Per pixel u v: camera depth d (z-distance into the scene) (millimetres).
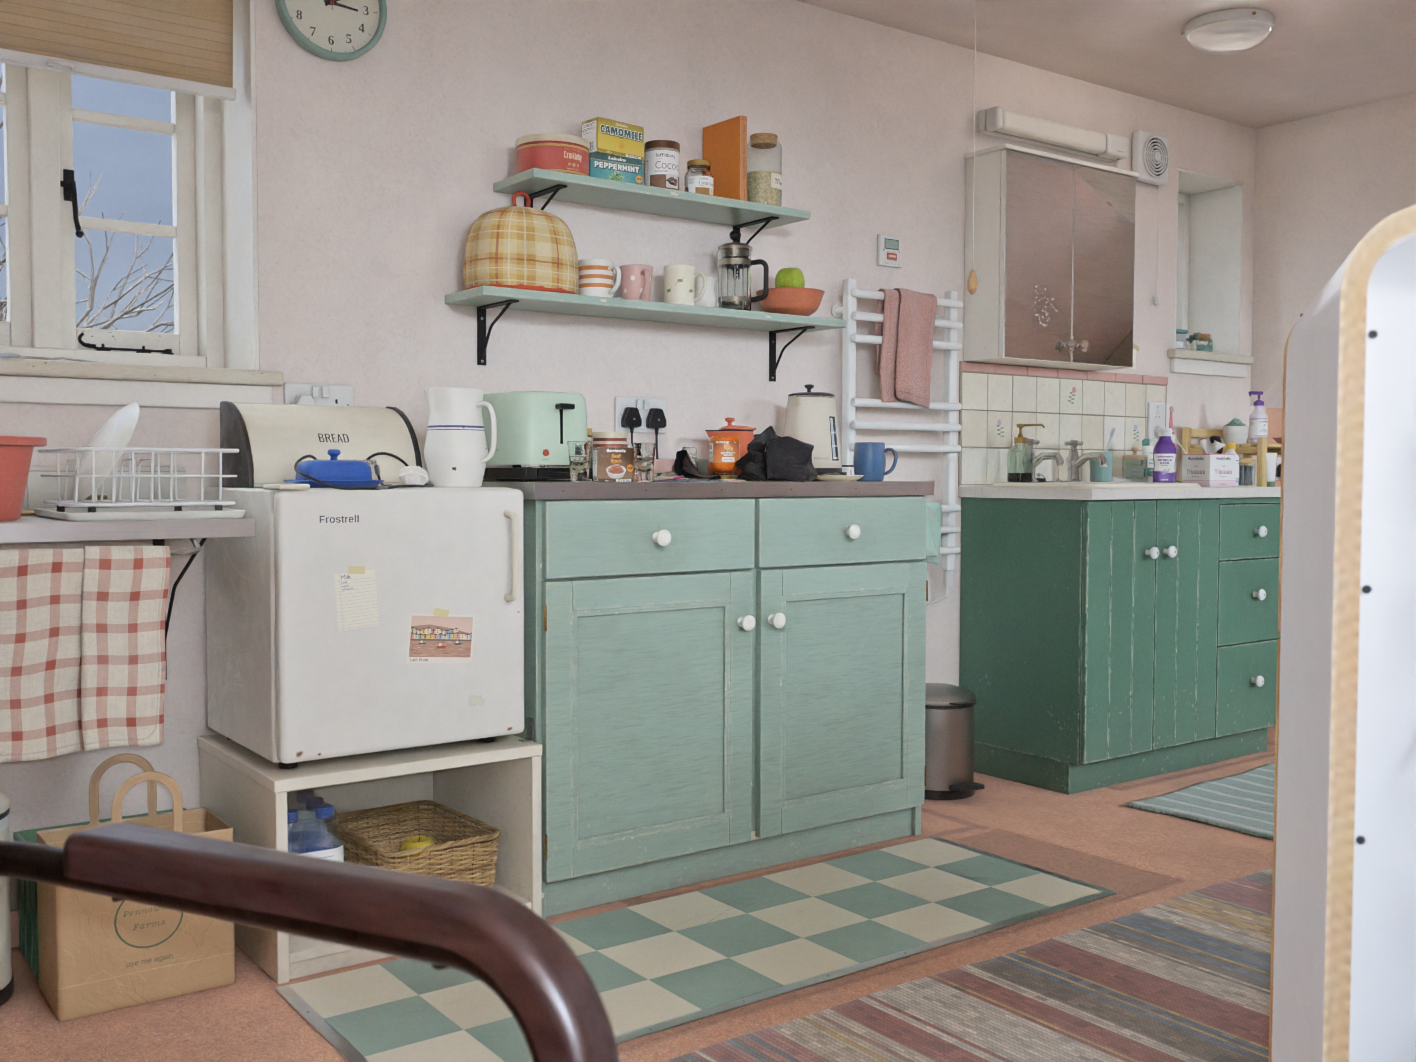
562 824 2679
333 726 2383
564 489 2654
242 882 755
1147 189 4537
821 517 3062
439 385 3009
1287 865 1296
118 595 2147
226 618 2578
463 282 3035
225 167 2889
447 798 2957
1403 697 983
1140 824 3429
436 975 2384
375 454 2631
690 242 3409
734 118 3304
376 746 2433
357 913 711
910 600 3244
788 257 3604
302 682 2347
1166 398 4636
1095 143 4241
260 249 2759
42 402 2511
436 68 2977
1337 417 952
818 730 3092
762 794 2987
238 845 795
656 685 2814
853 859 3105
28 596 2069
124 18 2646
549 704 2650
